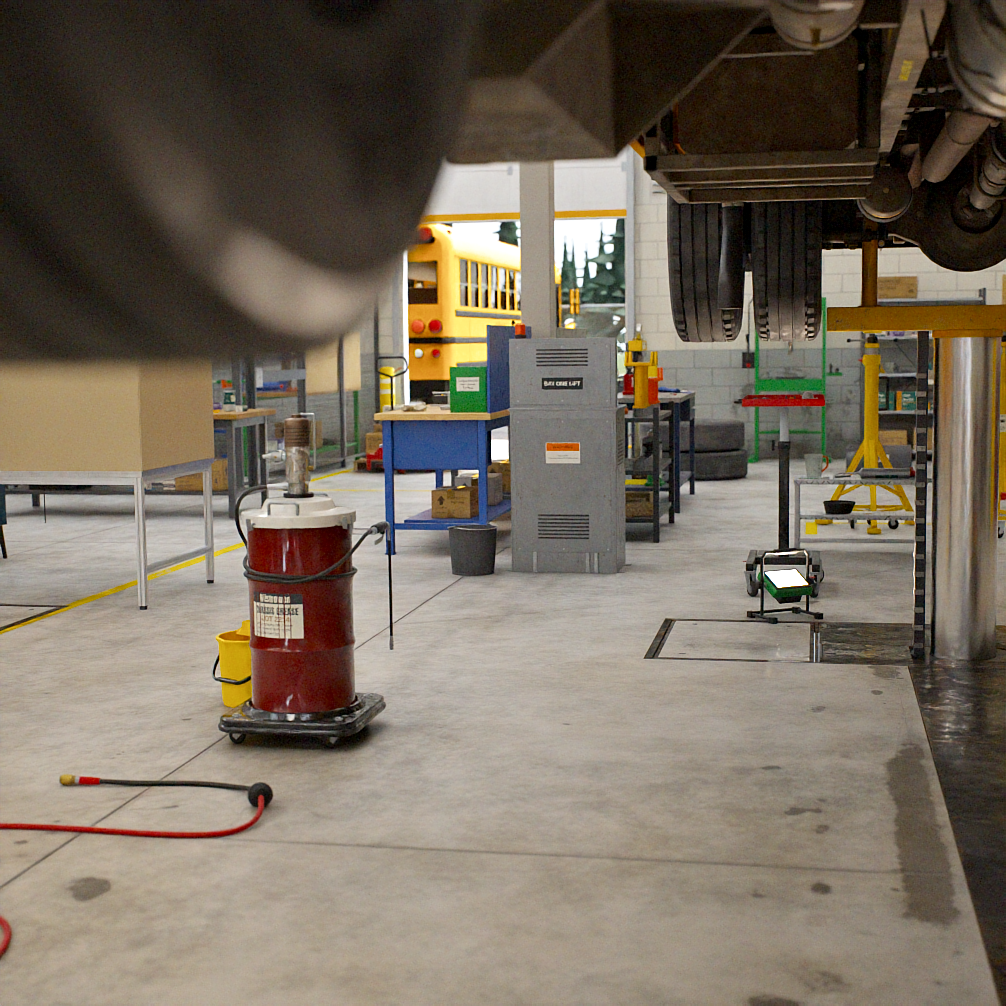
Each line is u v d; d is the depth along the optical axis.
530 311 11.307
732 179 5.147
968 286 17.229
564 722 5.607
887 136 5.449
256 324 0.785
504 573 9.231
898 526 11.278
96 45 0.584
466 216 18.138
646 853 4.165
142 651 7.009
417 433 10.039
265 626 5.314
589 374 9.083
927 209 6.453
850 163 4.689
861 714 5.670
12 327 0.740
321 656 5.312
